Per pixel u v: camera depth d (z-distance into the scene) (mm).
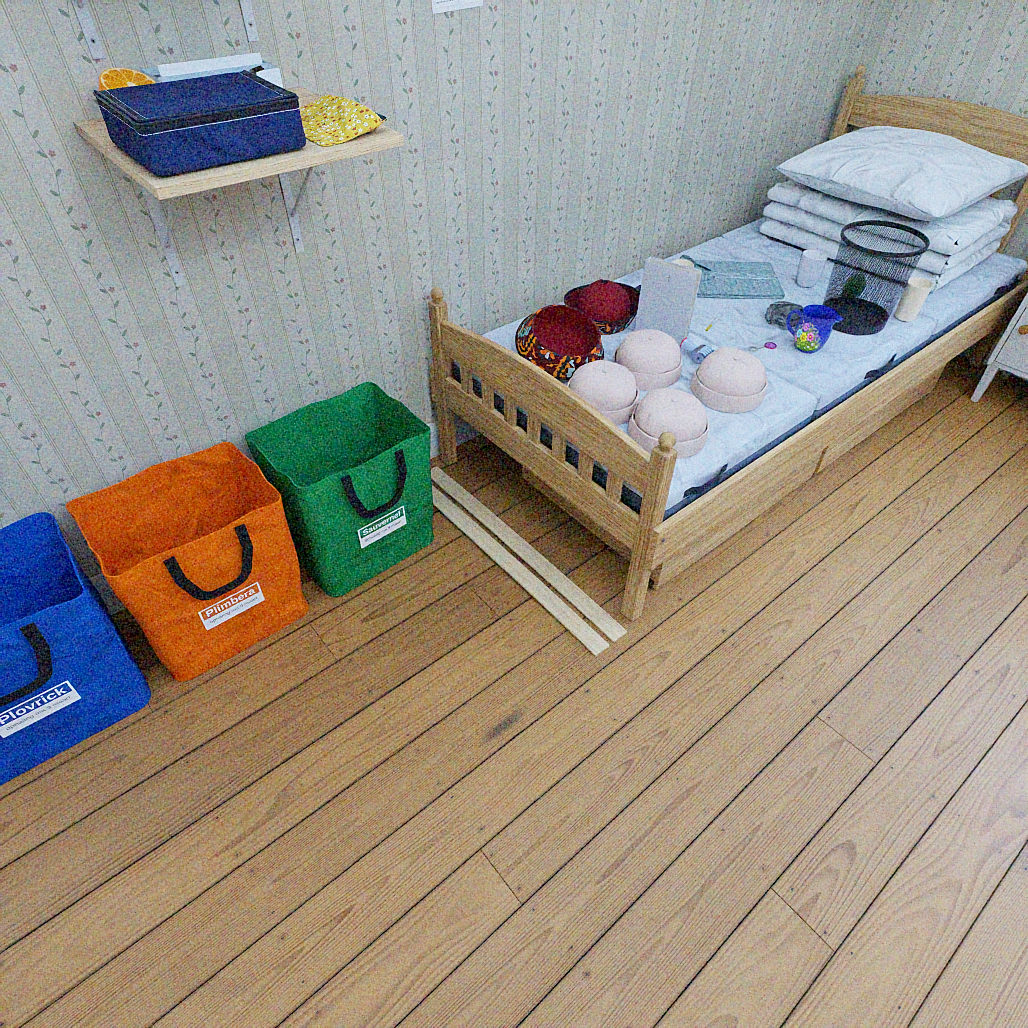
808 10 2480
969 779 1636
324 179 1678
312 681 1797
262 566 1729
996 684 1818
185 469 1784
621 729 1709
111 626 1562
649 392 1798
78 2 1234
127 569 1832
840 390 2040
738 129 2582
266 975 1345
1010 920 1432
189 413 1780
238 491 1919
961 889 1470
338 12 1510
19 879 1466
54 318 1474
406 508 1967
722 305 2340
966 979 1359
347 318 1927
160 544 1853
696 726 1718
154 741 1679
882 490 2348
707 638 1906
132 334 1589
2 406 1503
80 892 1447
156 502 1781
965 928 1419
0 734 1510
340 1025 1291
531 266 2273
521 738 1689
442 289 2086
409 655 1856
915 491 2345
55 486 1666
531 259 2256
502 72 1833
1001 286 2498
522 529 2198
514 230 2144
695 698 1773
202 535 1922
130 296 1543
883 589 2039
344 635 1900
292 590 1858
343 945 1379
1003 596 2027
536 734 1697
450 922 1407
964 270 2448
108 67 1314
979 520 2249
